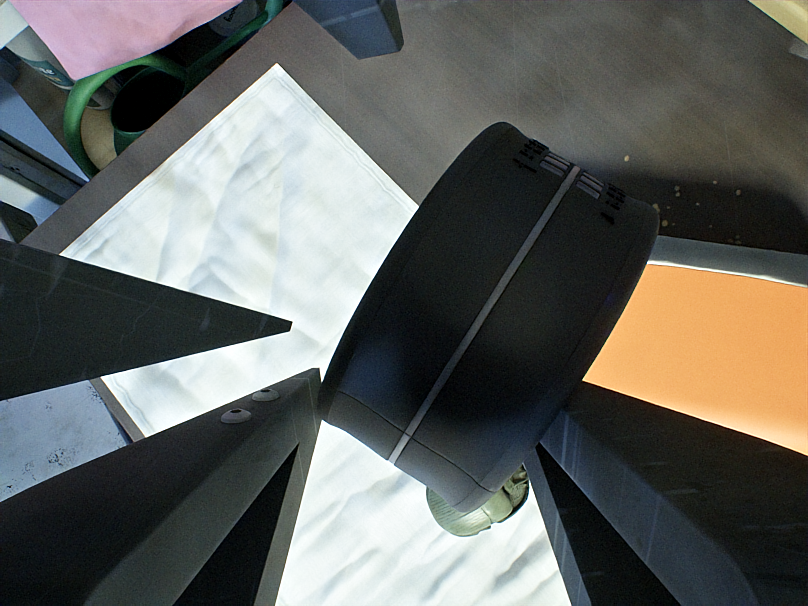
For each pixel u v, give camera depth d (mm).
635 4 379
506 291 86
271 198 382
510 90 378
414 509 334
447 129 378
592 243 90
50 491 64
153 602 56
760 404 289
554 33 382
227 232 381
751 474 60
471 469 93
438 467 98
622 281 87
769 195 345
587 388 93
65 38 362
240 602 83
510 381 86
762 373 291
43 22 346
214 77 407
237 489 76
